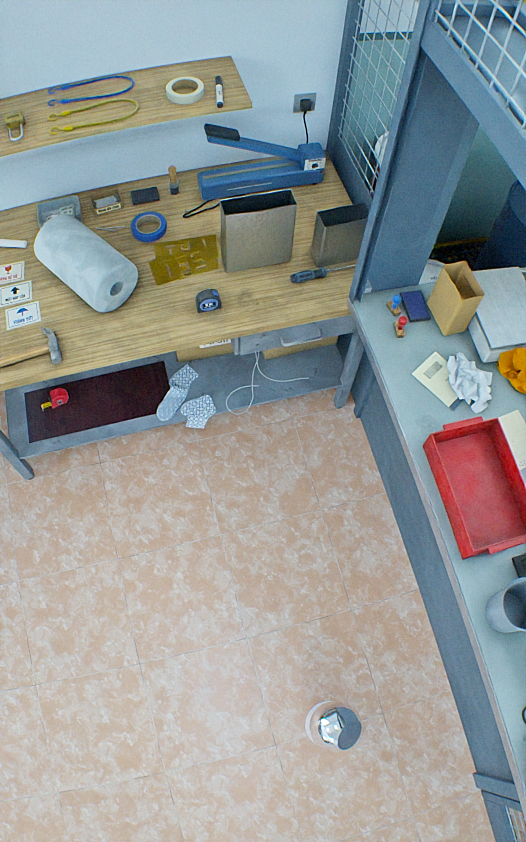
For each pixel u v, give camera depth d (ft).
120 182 6.542
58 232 5.501
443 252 9.028
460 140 4.034
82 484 7.808
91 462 7.939
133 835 6.065
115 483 7.834
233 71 5.279
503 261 7.496
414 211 4.665
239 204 5.478
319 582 7.407
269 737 6.619
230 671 6.925
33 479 7.806
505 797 5.654
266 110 6.155
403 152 4.038
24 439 7.329
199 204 6.415
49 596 7.188
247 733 6.630
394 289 5.622
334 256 5.992
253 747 6.564
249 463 8.019
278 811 6.259
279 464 8.028
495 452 4.957
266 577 7.411
